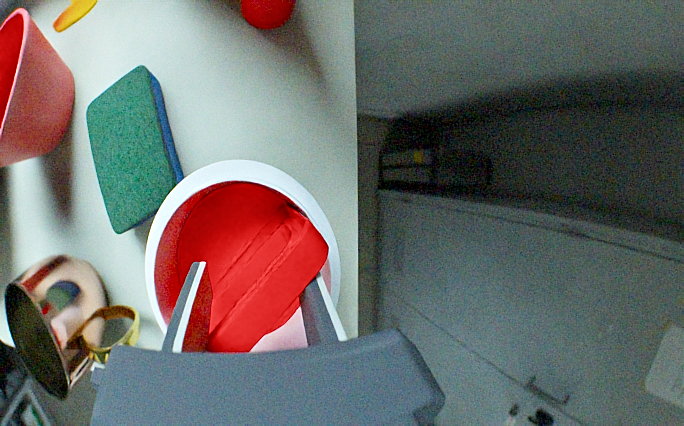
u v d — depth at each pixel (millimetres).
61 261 77
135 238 141
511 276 538
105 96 94
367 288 1313
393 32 441
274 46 171
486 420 555
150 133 116
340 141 206
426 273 903
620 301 221
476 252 664
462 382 690
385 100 957
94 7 82
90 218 118
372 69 648
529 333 464
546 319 418
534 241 469
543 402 373
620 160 400
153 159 119
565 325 361
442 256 814
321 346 59
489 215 612
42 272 54
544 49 345
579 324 322
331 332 77
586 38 225
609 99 384
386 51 532
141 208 119
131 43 115
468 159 923
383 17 388
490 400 558
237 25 155
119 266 135
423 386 51
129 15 107
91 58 96
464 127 1185
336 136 204
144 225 144
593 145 513
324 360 55
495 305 587
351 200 217
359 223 1244
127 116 106
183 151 153
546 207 537
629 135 343
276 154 185
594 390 234
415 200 950
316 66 189
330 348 59
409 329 1018
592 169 531
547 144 727
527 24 291
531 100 681
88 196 115
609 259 262
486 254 626
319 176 202
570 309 353
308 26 180
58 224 97
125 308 126
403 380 53
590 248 314
